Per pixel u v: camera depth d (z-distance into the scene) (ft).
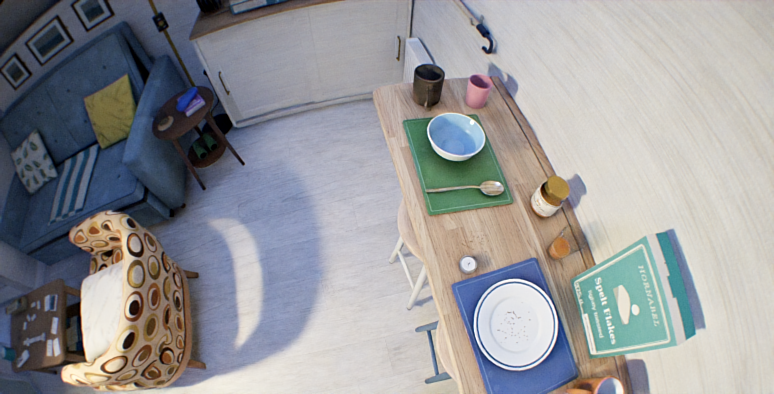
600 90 1.699
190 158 5.240
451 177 2.439
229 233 5.499
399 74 6.023
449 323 2.095
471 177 2.445
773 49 0.401
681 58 0.976
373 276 5.310
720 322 1.116
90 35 3.414
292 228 5.556
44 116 3.509
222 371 4.692
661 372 1.617
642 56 1.234
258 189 5.811
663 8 0.913
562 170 2.428
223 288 5.158
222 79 4.932
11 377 3.337
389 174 5.967
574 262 2.252
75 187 4.183
